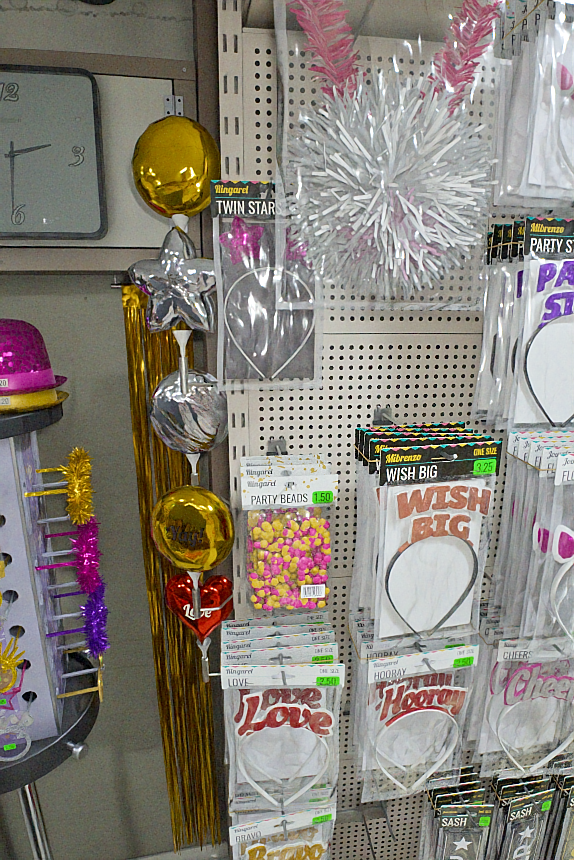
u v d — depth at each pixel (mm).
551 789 693
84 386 1146
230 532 713
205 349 1086
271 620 672
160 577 1304
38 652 814
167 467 1238
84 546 847
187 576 851
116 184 937
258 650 603
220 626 1211
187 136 659
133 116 914
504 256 589
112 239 959
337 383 726
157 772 1455
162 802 1487
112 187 936
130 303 1066
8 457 730
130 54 995
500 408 643
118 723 1383
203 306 636
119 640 1322
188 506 703
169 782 1395
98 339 1129
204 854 1568
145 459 1153
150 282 634
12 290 1063
